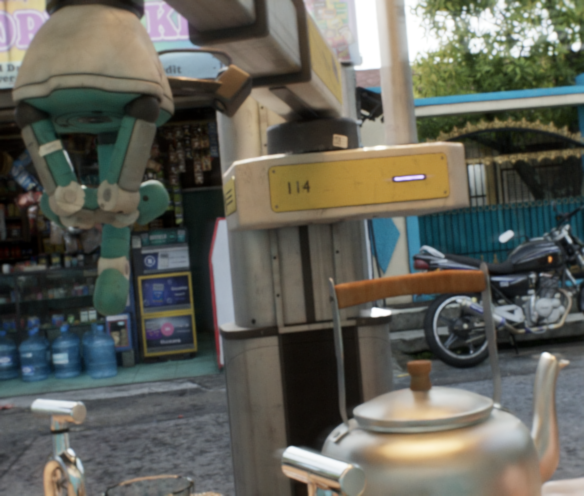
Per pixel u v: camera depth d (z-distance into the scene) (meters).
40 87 0.505
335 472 0.488
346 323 1.518
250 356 1.498
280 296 1.506
